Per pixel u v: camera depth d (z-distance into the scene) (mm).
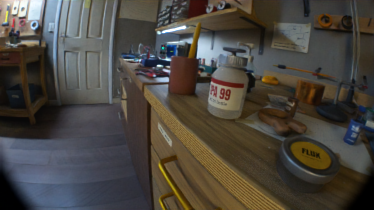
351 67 296
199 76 469
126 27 1829
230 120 187
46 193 373
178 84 278
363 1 204
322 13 377
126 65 651
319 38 408
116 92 1949
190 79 280
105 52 1748
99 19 1596
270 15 604
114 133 1234
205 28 929
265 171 89
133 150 698
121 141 1138
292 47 520
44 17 1132
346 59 313
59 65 1407
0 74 820
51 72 1350
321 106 222
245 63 185
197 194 163
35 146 661
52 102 1401
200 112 207
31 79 1173
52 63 1340
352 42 283
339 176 59
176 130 181
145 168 458
